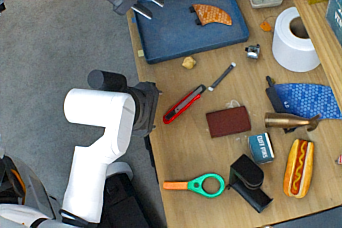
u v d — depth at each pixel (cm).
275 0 139.6
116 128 79.9
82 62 233.7
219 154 118.2
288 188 107.7
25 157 211.7
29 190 108.6
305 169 109.2
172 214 112.0
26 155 212.2
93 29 243.0
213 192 113.7
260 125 120.9
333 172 112.9
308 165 109.7
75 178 80.2
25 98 226.9
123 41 237.4
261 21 136.5
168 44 135.0
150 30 138.0
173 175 116.6
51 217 111.4
